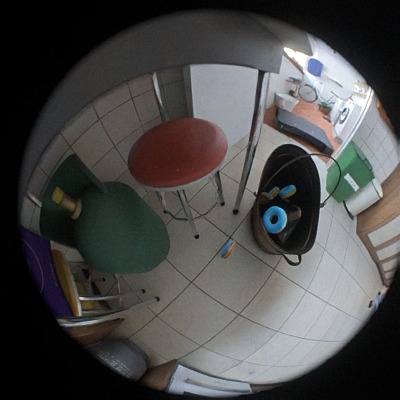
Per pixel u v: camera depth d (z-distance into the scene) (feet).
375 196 1.105
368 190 1.319
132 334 1.070
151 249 1.155
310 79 4.440
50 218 0.373
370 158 1.189
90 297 0.585
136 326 1.202
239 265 1.860
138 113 1.223
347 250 1.750
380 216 0.961
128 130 1.284
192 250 1.969
